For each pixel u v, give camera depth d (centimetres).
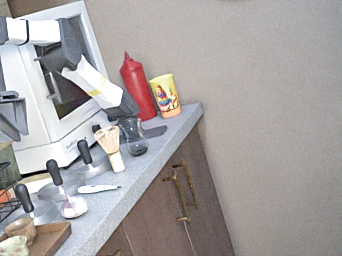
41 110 140.1
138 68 170.0
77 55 131.0
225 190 185.2
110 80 184.2
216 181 185.1
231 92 172.7
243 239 189.7
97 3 176.0
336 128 166.0
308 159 172.3
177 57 174.2
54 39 126.4
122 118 152.4
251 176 180.5
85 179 130.6
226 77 171.5
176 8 168.7
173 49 173.7
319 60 160.5
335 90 162.1
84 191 119.8
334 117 165.0
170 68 176.2
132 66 169.4
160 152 135.6
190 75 174.9
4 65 138.8
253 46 165.4
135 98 171.7
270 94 169.0
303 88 165.0
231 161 180.9
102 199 113.4
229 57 169.0
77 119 153.4
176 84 177.5
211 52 170.2
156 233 132.8
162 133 150.2
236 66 169.3
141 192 120.6
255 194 182.3
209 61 171.4
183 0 167.1
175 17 169.8
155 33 173.6
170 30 171.8
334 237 178.8
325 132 167.6
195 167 170.1
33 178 135.6
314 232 180.4
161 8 170.1
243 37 165.4
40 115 140.8
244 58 167.6
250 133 175.4
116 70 182.2
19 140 113.1
